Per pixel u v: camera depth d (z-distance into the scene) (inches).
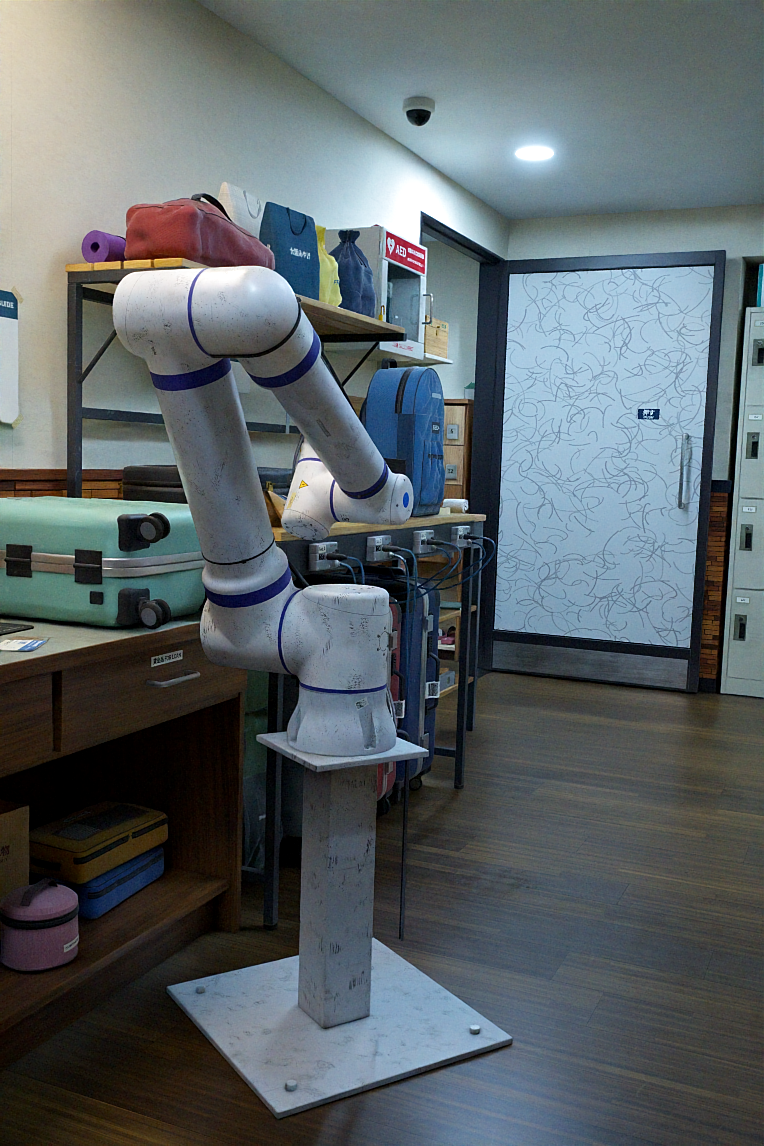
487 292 215.00
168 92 112.69
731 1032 81.10
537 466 212.23
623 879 110.64
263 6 116.85
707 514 199.22
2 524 80.92
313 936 79.56
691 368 198.87
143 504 83.28
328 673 75.69
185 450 71.12
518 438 213.32
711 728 176.91
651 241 203.72
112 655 74.51
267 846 95.47
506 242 213.94
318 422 73.14
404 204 168.51
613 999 85.56
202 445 70.60
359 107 149.27
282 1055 75.13
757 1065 76.69
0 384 93.42
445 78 136.96
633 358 202.98
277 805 95.15
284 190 135.36
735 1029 81.55
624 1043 79.06
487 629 218.57
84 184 102.12
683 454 198.46
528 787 141.25
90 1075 72.85
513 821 127.58
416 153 170.63
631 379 203.45
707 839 123.47
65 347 101.39
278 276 65.19
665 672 204.74
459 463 224.08
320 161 143.19
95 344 105.20
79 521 78.10
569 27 119.85
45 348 98.99
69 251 100.93
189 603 84.70
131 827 90.21
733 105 143.62
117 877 88.08
